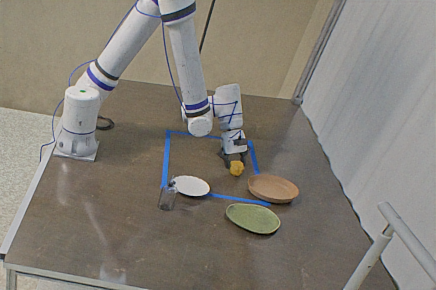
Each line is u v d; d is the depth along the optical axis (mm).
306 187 2222
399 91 1983
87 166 2225
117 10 3787
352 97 2348
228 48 3799
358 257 1847
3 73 4261
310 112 2828
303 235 1928
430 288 1590
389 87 2050
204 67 3909
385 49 2164
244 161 2251
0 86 4337
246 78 3902
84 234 1816
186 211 1996
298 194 2169
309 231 1953
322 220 2022
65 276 1642
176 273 1685
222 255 1786
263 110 2890
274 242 1877
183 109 2113
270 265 1765
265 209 2030
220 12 3670
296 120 2803
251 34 3718
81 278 1634
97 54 4005
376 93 2133
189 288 1631
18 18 3967
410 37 1994
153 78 4031
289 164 2384
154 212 1971
